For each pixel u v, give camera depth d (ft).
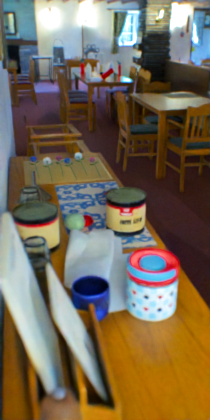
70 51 40.680
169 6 23.404
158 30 23.889
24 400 2.328
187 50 43.634
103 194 5.211
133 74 23.700
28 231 3.666
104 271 3.409
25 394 2.366
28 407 2.285
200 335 2.828
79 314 2.756
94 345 2.665
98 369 2.439
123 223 4.067
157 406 2.297
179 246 9.865
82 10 39.883
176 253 9.555
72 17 39.487
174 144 13.991
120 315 3.014
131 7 40.732
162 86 17.034
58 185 5.499
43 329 2.256
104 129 21.338
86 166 6.277
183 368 2.554
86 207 4.825
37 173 5.908
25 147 17.972
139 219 4.106
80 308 2.857
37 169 6.120
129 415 2.242
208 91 19.330
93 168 6.189
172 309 2.996
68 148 11.206
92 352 2.498
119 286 3.339
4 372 2.516
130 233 4.118
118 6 40.430
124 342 2.758
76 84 24.172
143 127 14.928
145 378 2.479
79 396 2.036
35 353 1.894
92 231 4.020
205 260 9.279
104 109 26.568
